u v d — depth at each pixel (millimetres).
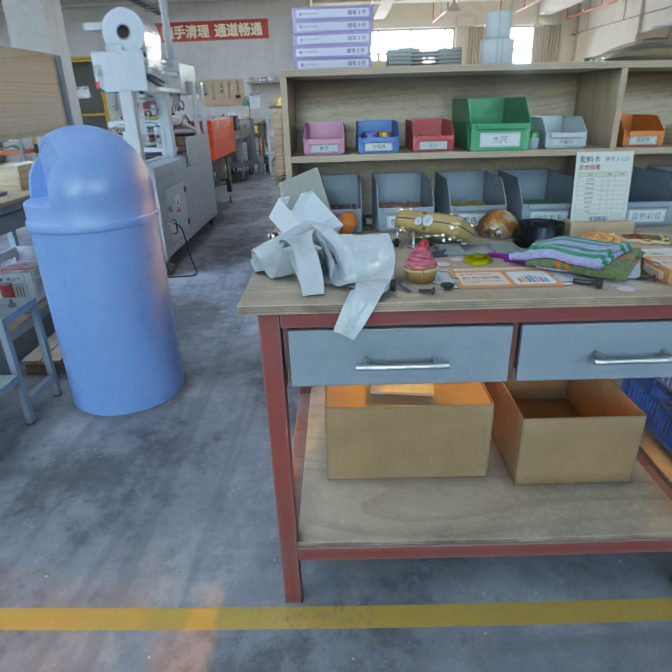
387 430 1323
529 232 1208
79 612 1255
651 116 1376
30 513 1575
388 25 14375
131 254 1885
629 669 1086
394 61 1315
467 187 1588
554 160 1568
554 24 14321
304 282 944
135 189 1847
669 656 1107
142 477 1718
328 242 1034
